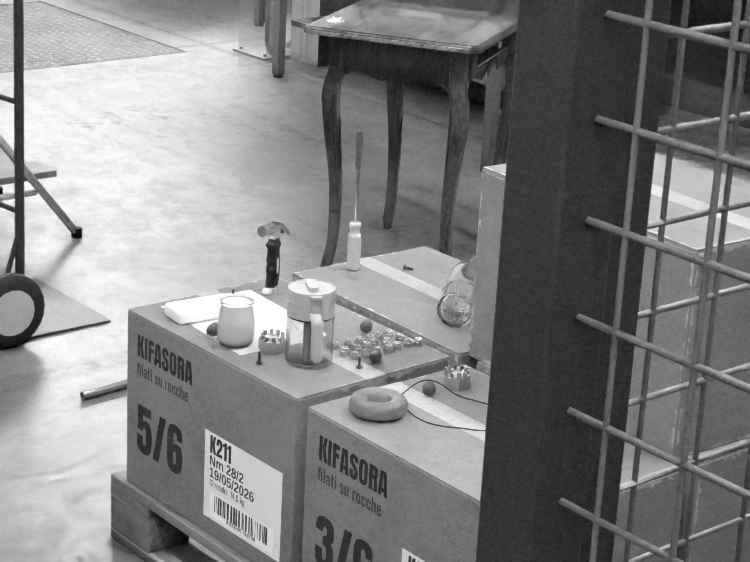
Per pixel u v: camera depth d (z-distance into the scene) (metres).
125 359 4.699
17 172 4.653
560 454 0.917
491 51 5.270
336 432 3.120
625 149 0.893
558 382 0.900
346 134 6.967
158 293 5.181
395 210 6.062
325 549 3.206
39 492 3.953
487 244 3.343
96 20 8.757
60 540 3.750
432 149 6.824
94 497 3.944
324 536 3.200
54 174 5.525
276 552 3.336
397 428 3.104
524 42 0.863
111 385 4.484
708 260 0.823
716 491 3.087
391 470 3.018
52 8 8.972
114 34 8.474
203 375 3.419
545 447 0.908
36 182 5.462
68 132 6.784
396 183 5.798
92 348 4.759
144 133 6.827
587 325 0.902
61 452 4.150
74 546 3.729
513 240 0.893
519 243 0.890
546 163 0.866
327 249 5.347
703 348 2.998
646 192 0.912
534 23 0.856
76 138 6.710
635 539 0.890
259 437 3.313
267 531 3.346
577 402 0.914
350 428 3.094
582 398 0.916
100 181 6.204
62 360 4.671
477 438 3.082
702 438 3.067
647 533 2.998
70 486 3.988
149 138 6.764
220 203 6.035
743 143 6.251
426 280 3.838
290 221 5.887
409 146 6.848
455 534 2.916
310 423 3.175
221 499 3.446
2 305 4.660
